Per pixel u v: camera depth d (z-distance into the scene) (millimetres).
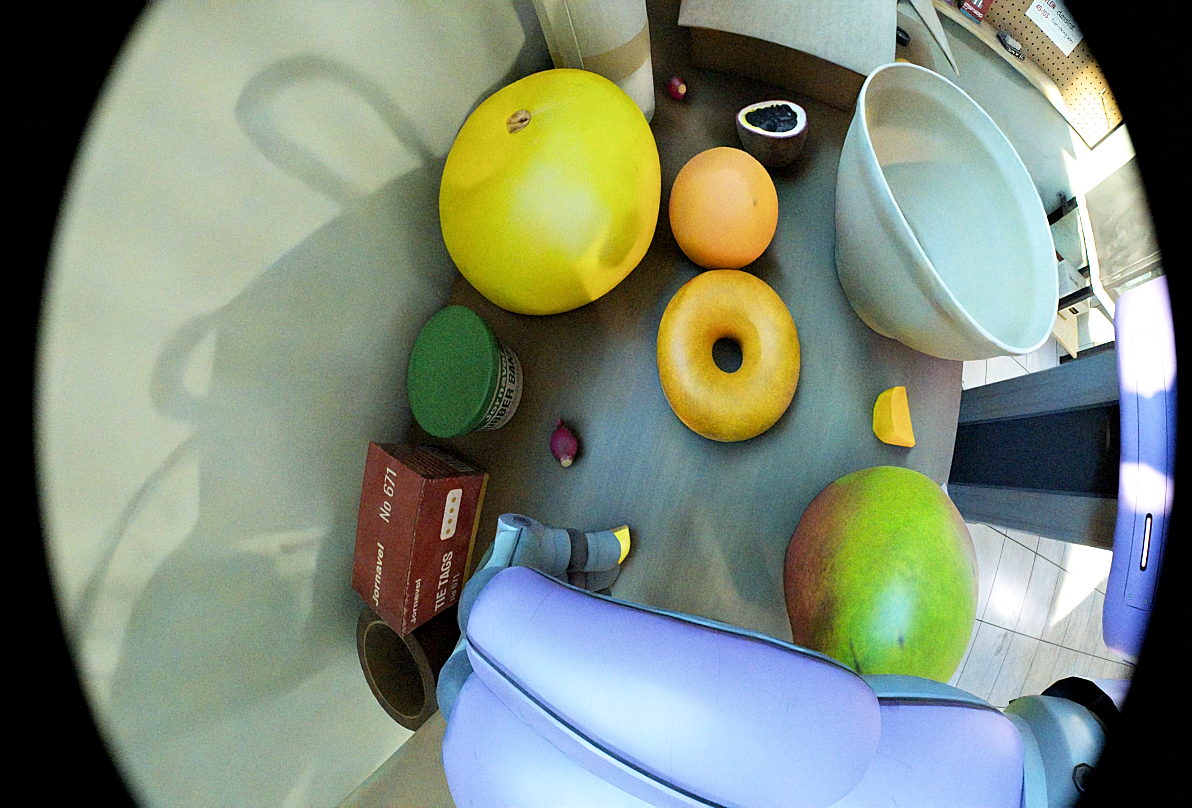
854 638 80
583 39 151
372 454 177
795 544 145
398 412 254
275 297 124
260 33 56
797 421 194
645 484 213
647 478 213
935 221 150
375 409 227
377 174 163
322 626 197
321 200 133
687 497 206
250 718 115
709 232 161
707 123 225
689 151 226
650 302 223
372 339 207
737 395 166
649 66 189
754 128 181
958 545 73
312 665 185
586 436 225
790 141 169
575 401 228
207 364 91
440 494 184
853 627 82
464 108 206
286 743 146
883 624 73
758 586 190
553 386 233
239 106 65
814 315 196
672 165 228
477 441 243
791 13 123
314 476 179
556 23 141
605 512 217
